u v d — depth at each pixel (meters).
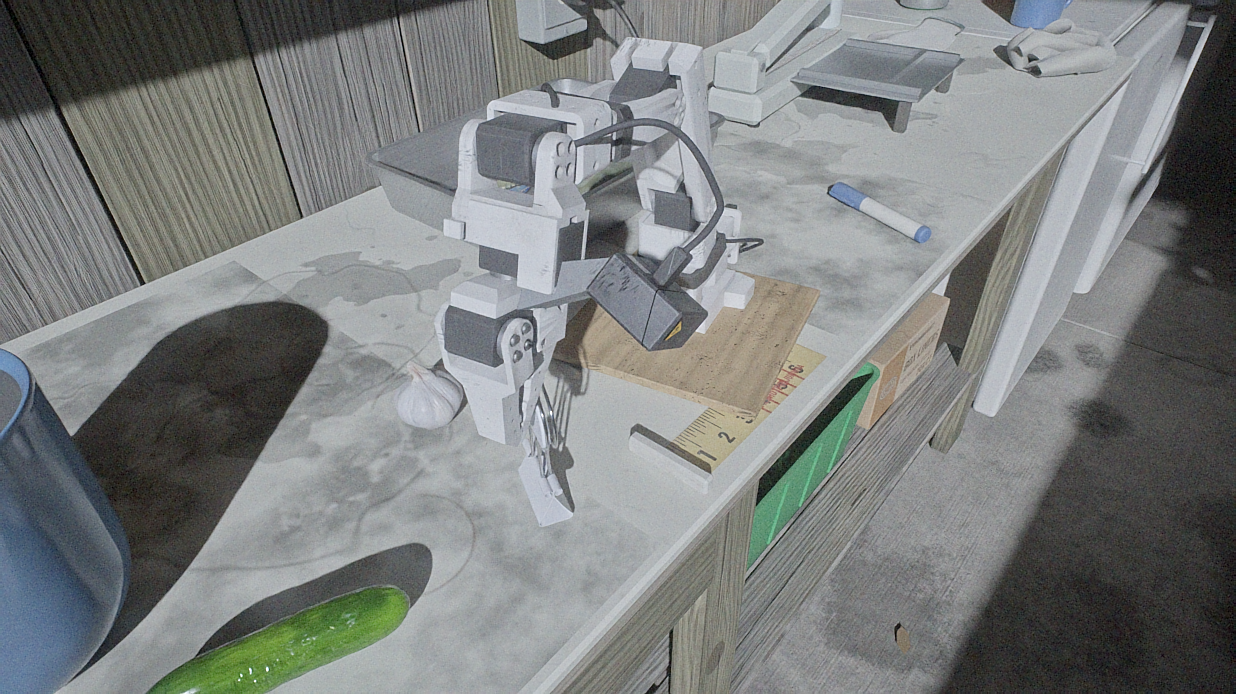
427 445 0.551
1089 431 1.722
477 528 0.488
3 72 0.620
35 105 0.645
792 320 0.641
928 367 1.555
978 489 1.597
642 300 0.317
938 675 1.277
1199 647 1.301
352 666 0.415
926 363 1.544
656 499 0.502
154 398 0.606
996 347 1.618
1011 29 1.369
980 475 1.628
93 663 0.423
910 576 1.433
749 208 0.831
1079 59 1.109
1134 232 2.425
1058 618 1.353
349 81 0.854
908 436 1.398
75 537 0.379
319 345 0.655
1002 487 1.599
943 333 1.685
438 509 0.502
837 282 0.704
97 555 0.395
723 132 1.008
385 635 0.413
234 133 0.779
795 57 1.100
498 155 0.335
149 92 0.706
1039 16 1.347
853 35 1.186
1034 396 1.823
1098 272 2.076
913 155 0.926
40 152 0.660
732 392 0.569
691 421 0.561
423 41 0.908
